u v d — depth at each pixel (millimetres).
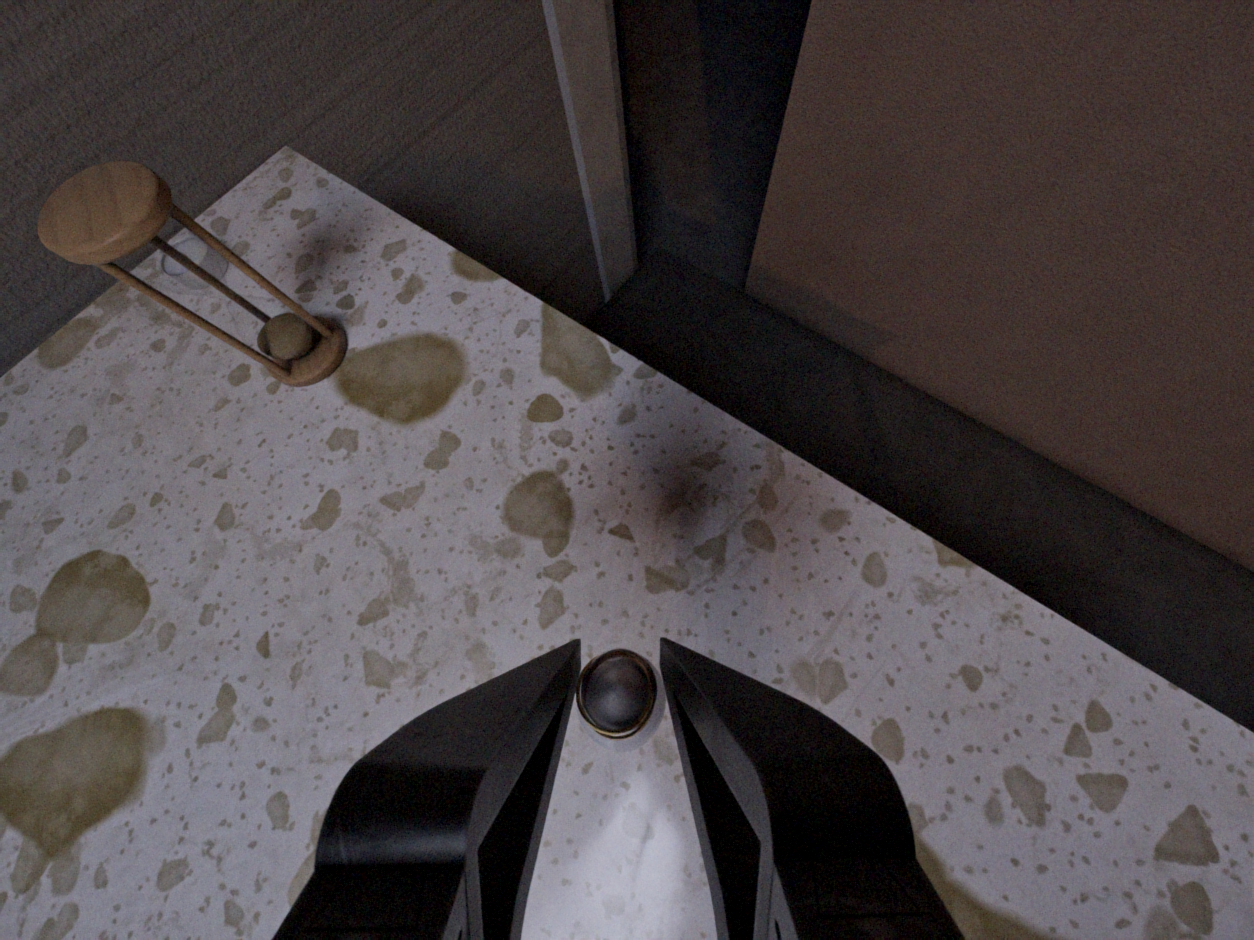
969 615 223
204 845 219
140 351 327
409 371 301
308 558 263
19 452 307
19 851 226
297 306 274
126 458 298
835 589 233
